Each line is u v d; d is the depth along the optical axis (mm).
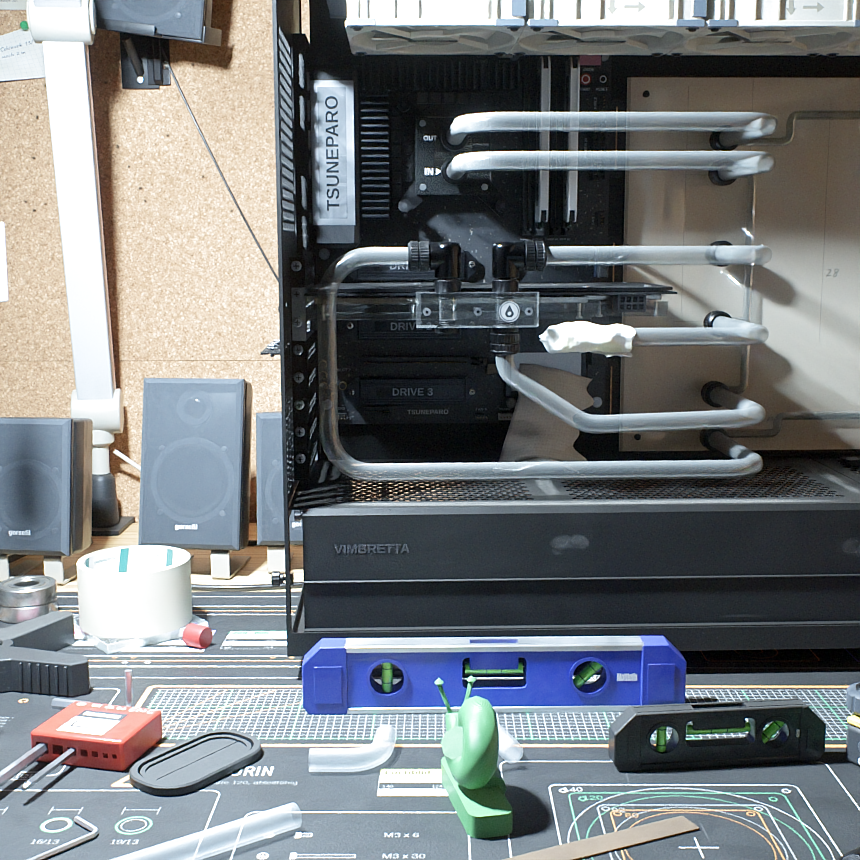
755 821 616
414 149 944
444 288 798
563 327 809
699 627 818
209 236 1263
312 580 810
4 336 1282
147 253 1266
